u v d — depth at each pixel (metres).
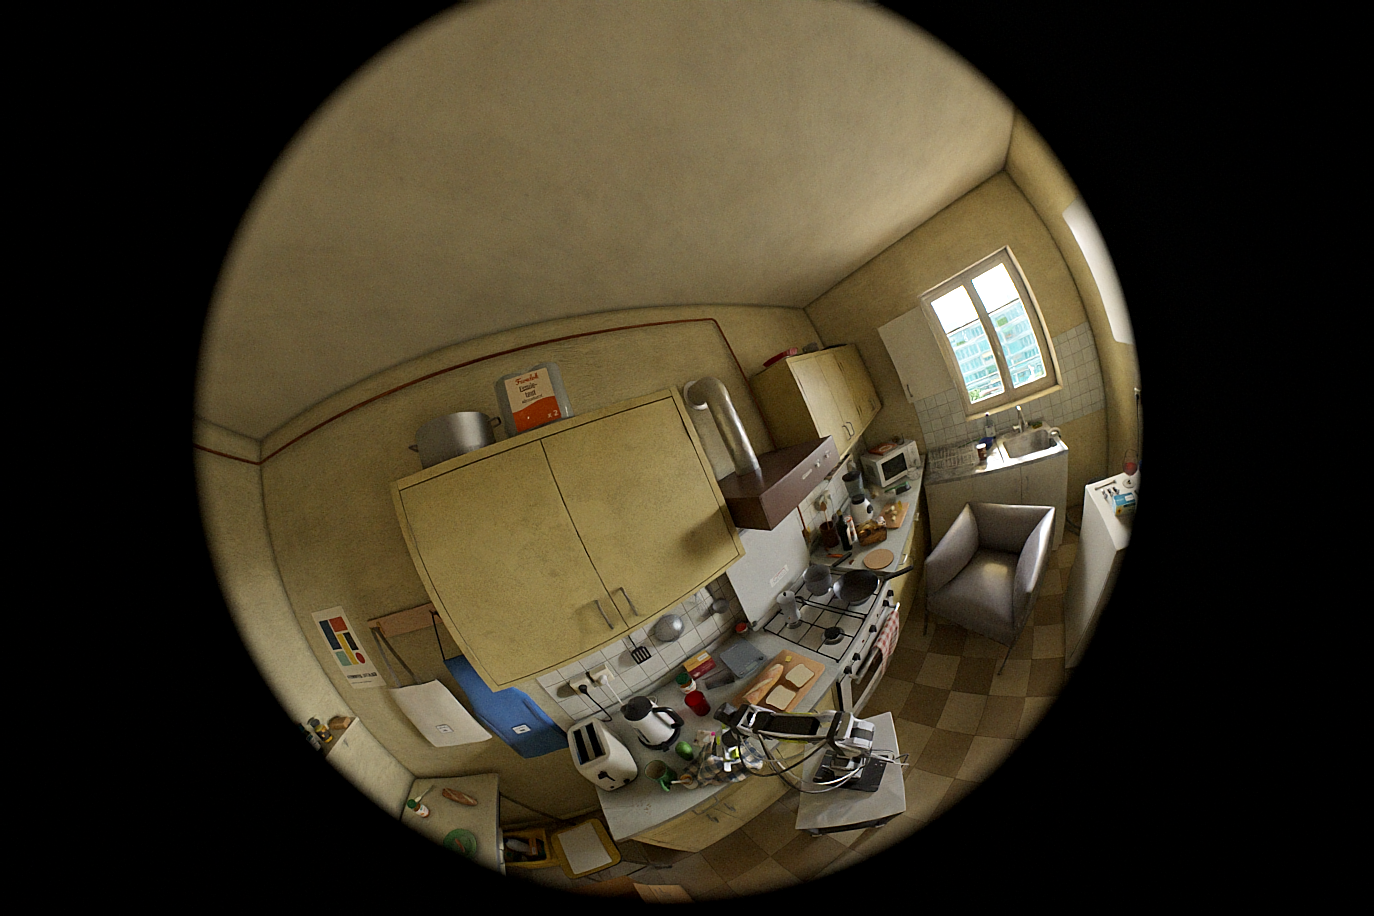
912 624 0.901
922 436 1.573
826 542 1.347
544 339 1.035
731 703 0.595
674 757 0.398
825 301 2.022
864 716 0.532
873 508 1.432
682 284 1.231
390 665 0.315
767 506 0.728
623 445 0.738
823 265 1.435
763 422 1.483
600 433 0.718
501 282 0.701
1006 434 0.825
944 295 1.102
